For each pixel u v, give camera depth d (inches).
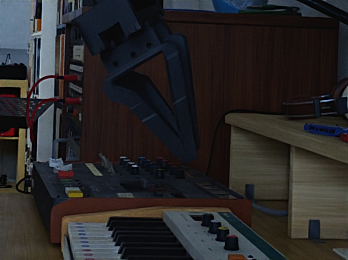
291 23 75.73
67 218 50.28
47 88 198.65
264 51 75.54
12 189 254.89
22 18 272.37
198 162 74.68
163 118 23.62
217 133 74.93
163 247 42.34
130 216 50.64
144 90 25.35
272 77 75.62
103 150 73.59
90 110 73.46
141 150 74.02
